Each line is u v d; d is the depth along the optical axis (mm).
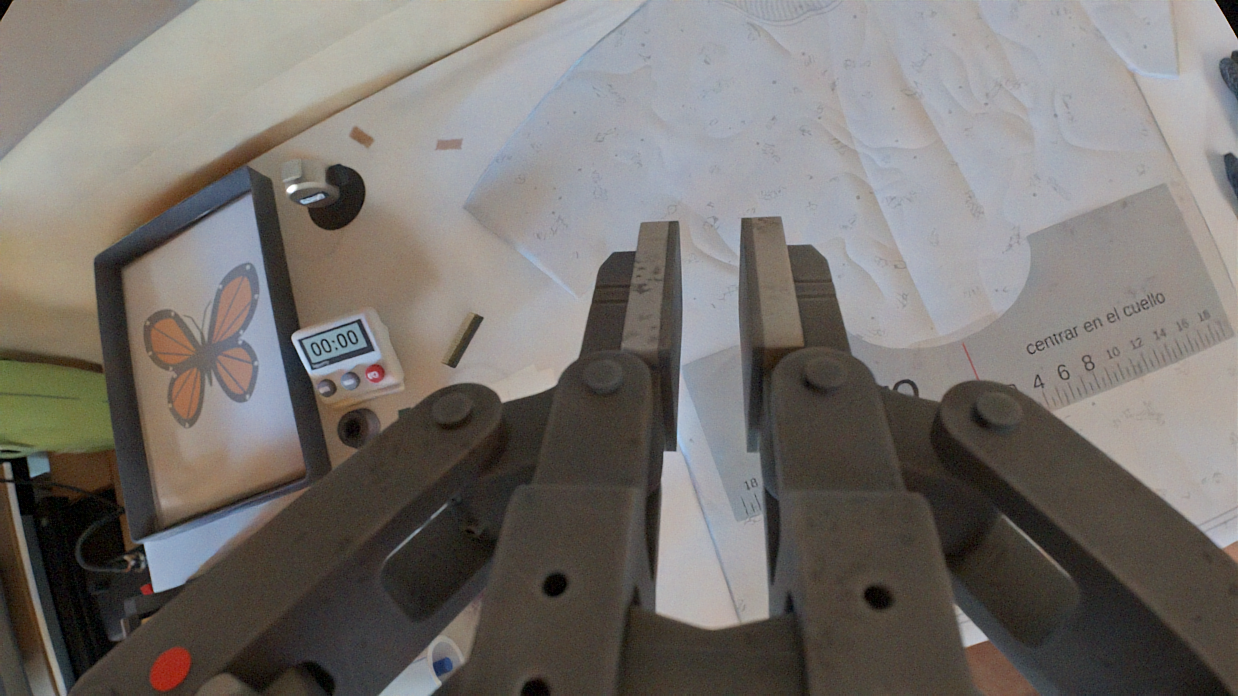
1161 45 414
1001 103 441
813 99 475
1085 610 54
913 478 68
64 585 856
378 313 549
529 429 79
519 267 522
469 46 559
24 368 747
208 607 59
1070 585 69
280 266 563
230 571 62
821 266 97
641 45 514
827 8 479
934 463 67
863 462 63
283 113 572
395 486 68
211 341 583
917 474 67
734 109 488
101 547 912
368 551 64
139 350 606
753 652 51
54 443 772
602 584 51
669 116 501
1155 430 394
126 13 305
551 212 515
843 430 66
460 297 532
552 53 537
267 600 59
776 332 81
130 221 634
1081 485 57
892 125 459
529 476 76
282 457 548
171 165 579
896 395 75
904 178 453
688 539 466
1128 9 423
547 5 553
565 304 509
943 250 442
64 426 784
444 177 548
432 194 549
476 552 83
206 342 584
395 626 72
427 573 81
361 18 496
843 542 51
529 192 522
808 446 65
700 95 496
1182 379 393
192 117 530
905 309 444
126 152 536
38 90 322
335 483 69
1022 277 427
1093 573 52
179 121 528
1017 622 67
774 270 91
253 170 567
